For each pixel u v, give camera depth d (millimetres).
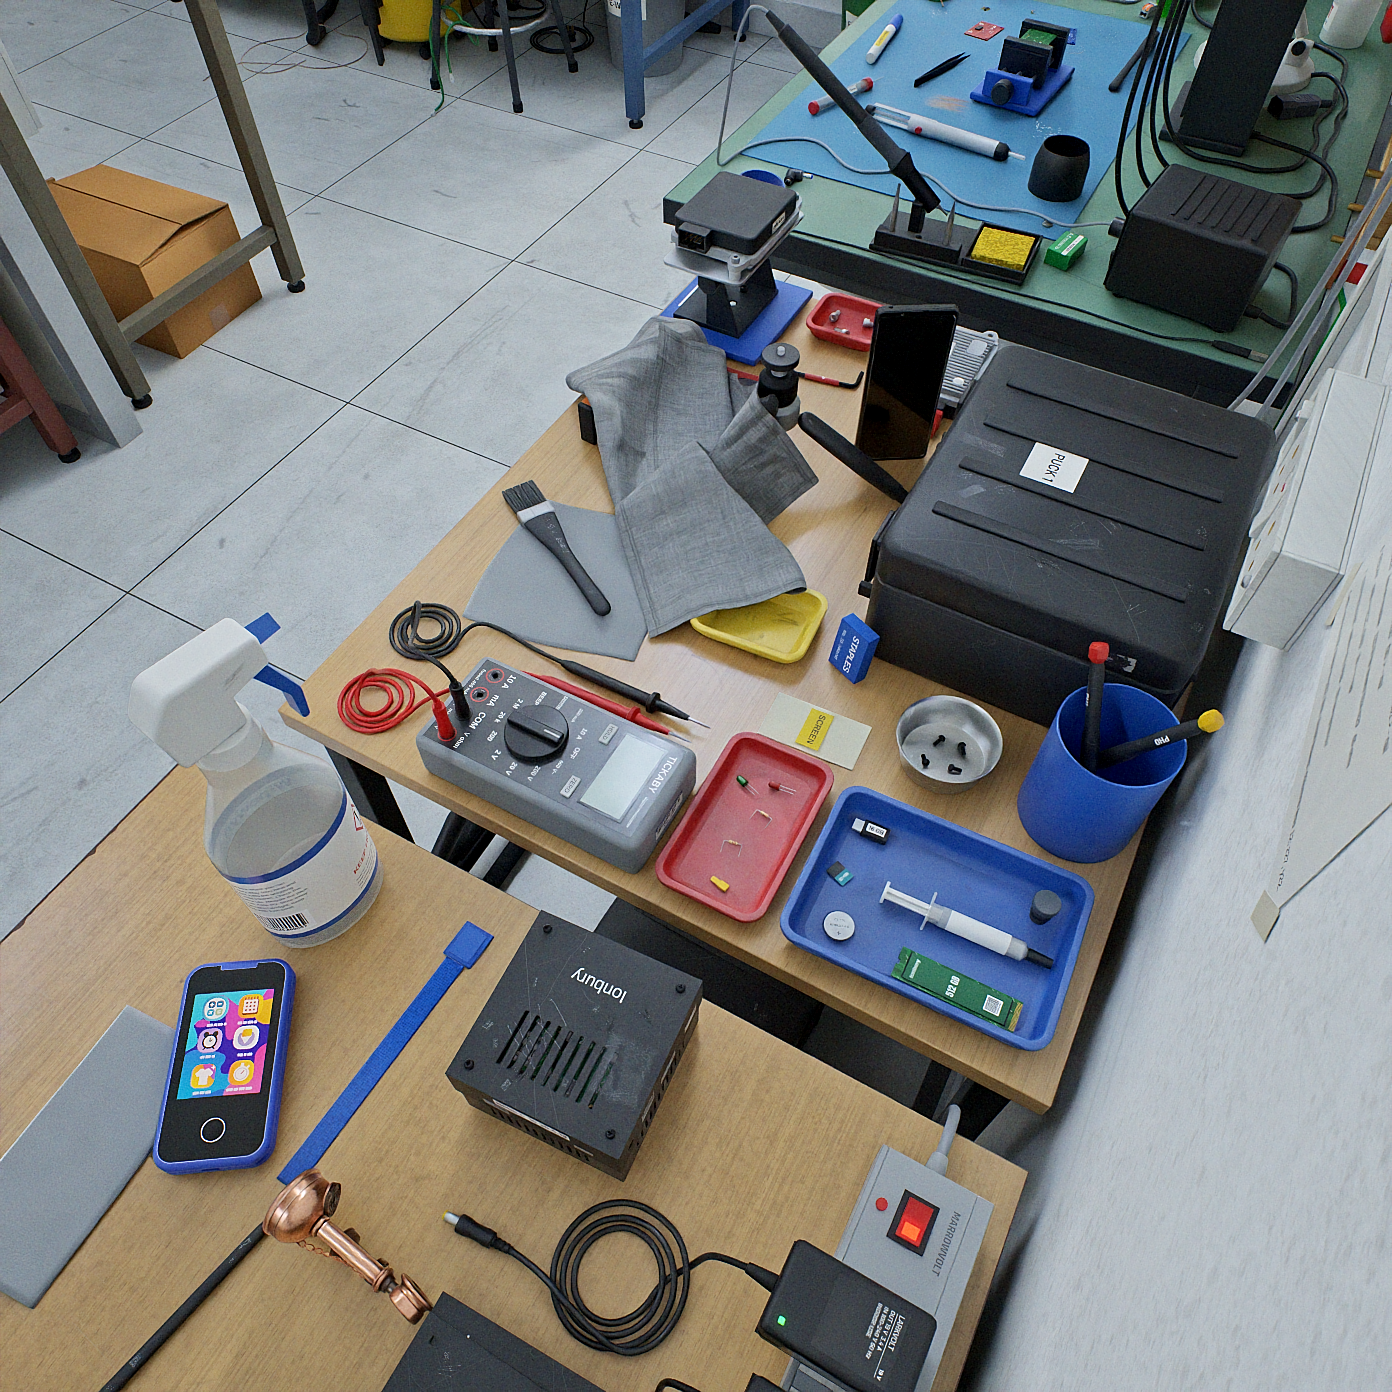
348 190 2650
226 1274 562
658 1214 579
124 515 1964
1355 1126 278
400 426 2117
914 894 694
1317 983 347
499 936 679
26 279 1776
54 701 1711
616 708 770
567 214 2588
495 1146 603
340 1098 618
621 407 942
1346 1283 249
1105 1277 431
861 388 1010
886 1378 479
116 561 1895
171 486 2011
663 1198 588
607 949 603
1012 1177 595
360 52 3109
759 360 1027
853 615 781
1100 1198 490
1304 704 518
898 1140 606
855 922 682
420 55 3075
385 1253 571
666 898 695
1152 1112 468
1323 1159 288
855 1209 556
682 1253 562
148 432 2103
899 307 825
